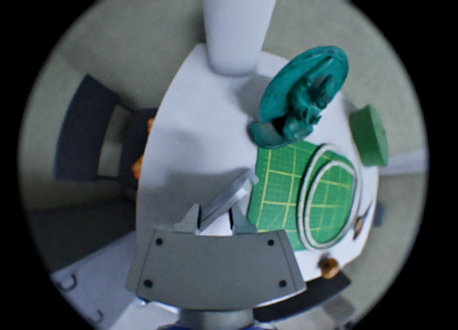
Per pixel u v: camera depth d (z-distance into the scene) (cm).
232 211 13.0
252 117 18.9
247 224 11.2
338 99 20.6
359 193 17.7
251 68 18.4
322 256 16.1
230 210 13.3
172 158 18.0
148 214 16.9
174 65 32.3
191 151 18.1
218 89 19.4
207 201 17.4
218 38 11.3
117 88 41.8
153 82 42.0
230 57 14.9
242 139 18.4
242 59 15.3
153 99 57.8
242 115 18.9
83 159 23.2
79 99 15.1
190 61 20.4
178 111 18.8
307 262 16.0
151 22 11.6
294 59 5.8
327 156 18.1
